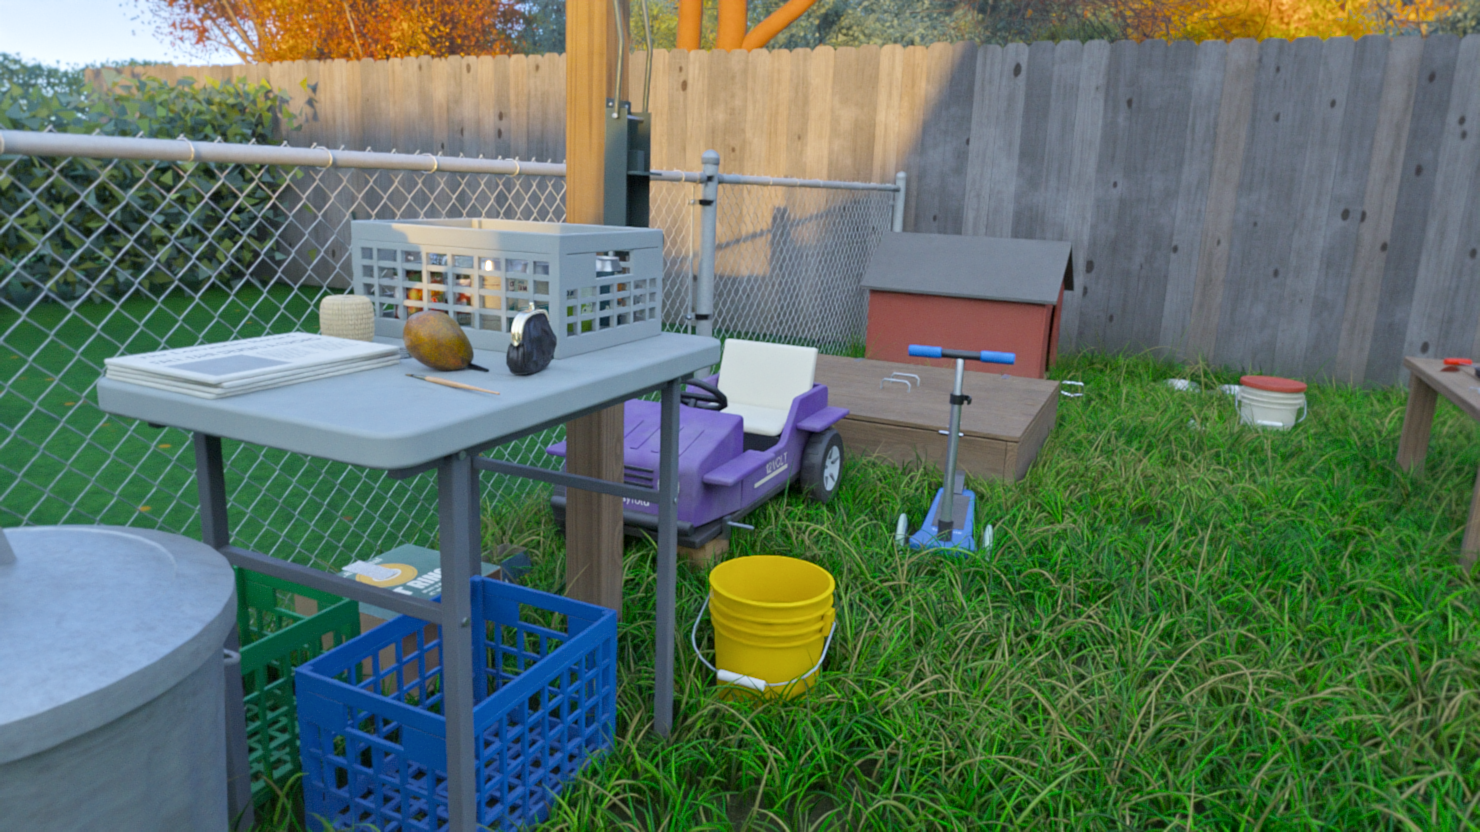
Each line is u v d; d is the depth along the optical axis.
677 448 1.577
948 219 5.688
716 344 1.601
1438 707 1.829
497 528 2.357
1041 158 5.407
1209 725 1.832
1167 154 5.132
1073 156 5.334
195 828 0.867
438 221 1.672
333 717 1.358
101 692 0.724
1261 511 2.836
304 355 1.216
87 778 0.739
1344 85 4.741
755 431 2.831
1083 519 2.809
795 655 1.770
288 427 1.008
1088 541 2.760
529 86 6.754
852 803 1.454
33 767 0.703
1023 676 1.778
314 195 7.815
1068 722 1.629
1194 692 1.822
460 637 1.127
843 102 5.828
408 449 0.975
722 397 2.602
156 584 0.872
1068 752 1.695
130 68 8.484
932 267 4.959
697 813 1.447
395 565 1.978
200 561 0.943
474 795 1.191
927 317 4.909
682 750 1.594
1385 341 4.864
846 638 1.938
